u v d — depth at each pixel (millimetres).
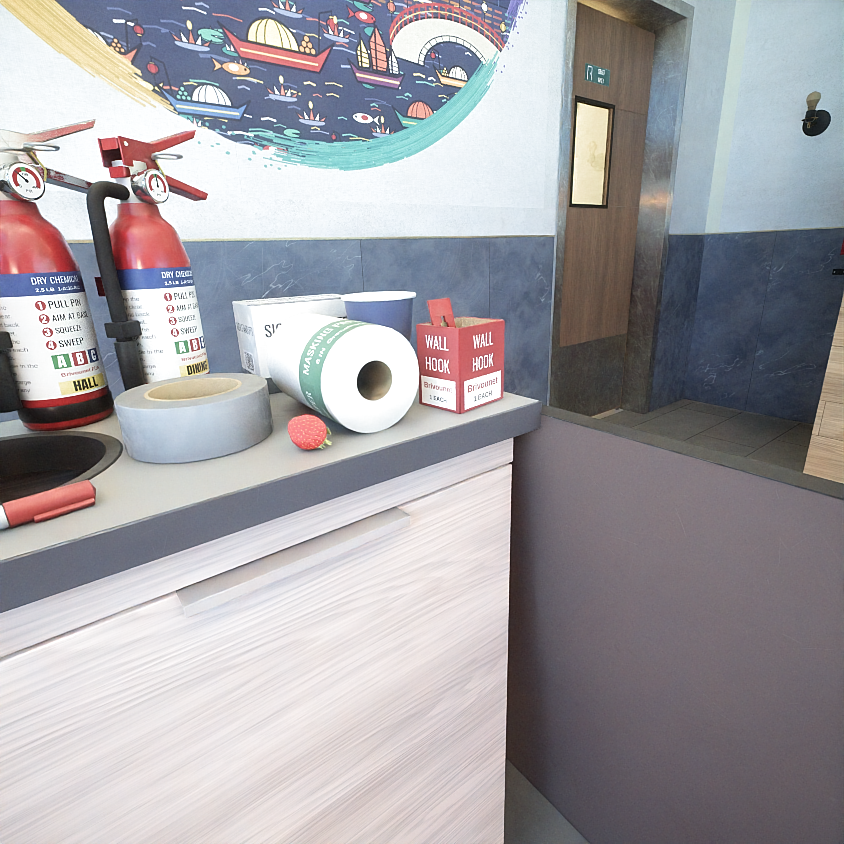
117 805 382
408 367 475
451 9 1709
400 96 1670
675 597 504
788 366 2908
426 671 571
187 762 411
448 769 644
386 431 471
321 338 455
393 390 471
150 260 511
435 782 633
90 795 368
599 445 503
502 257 2105
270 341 540
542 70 2016
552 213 2245
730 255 3020
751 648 457
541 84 2030
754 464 400
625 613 573
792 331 2855
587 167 3116
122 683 363
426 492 505
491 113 1912
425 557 526
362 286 1736
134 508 340
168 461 412
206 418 409
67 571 305
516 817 935
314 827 519
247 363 642
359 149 1626
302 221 1568
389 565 497
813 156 2621
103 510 338
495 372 541
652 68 2664
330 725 499
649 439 462
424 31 1668
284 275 1561
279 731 461
